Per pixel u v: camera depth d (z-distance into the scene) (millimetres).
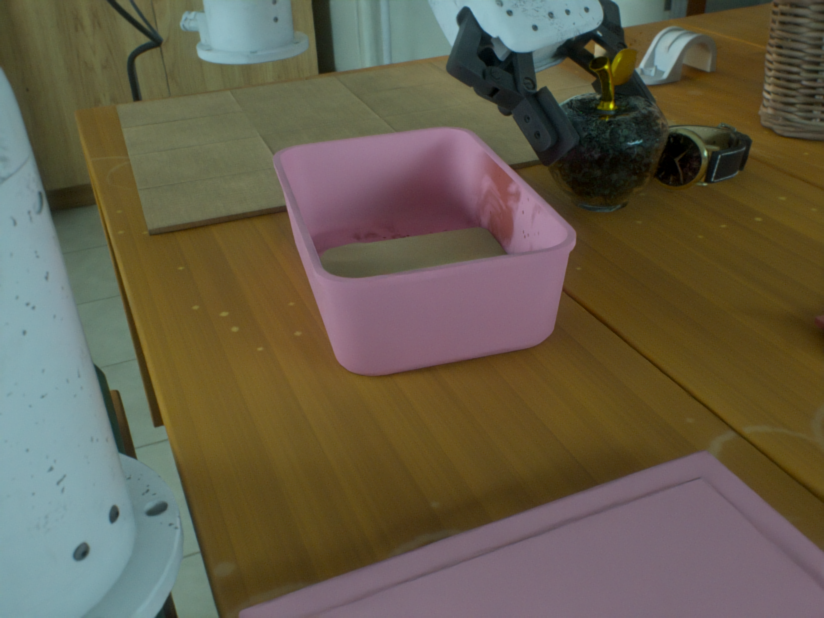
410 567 294
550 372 410
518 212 463
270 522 332
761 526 304
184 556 1329
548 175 622
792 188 582
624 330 439
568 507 316
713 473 328
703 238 524
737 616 270
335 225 549
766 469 345
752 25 973
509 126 704
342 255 488
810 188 580
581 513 313
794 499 331
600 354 421
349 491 345
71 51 2298
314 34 2527
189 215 577
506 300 401
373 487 346
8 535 253
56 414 256
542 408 386
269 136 709
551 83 803
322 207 543
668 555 292
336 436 375
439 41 2421
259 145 691
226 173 641
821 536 314
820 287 467
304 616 279
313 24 2512
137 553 307
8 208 228
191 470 360
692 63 832
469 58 516
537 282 400
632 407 384
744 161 592
